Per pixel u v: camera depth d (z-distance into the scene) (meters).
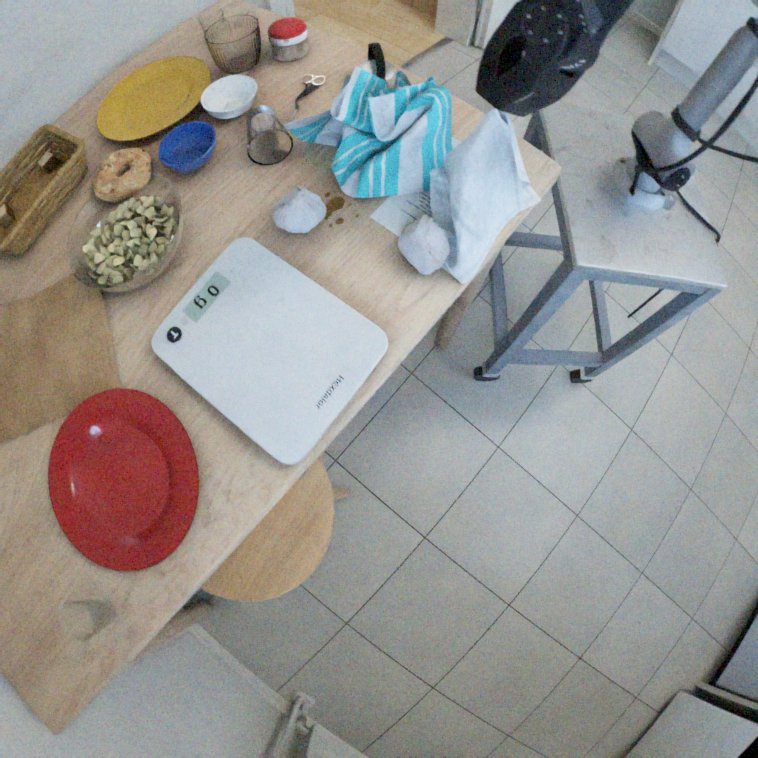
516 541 1.168
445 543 1.171
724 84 0.397
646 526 1.163
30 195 0.588
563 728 1.002
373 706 1.049
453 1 1.483
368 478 1.218
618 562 1.139
